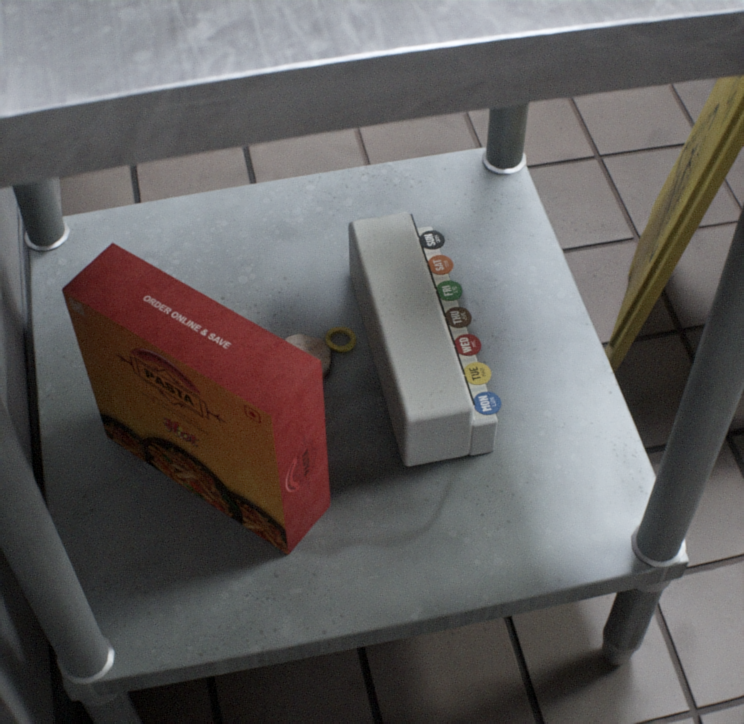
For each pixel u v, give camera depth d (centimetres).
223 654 103.5
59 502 112.2
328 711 125.3
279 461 97.3
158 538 110.0
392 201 134.3
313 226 132.2
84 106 52.6
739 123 110.0
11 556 85.0
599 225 164.8
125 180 170.4
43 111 52.2
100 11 56.1
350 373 120.7
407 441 110.8
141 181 170.2
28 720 101.5
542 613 131.7
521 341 122.9
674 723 124.0
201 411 99.1
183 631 104.7
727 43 57.6
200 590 107.0
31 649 109.8
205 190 169.0
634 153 173.6
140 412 107.1
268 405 92.6
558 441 115.9
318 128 56.6
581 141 174.5
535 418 117.5
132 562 108.6
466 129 175.9
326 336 122.7
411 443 111.0
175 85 52.9
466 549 109.3
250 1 56.3
